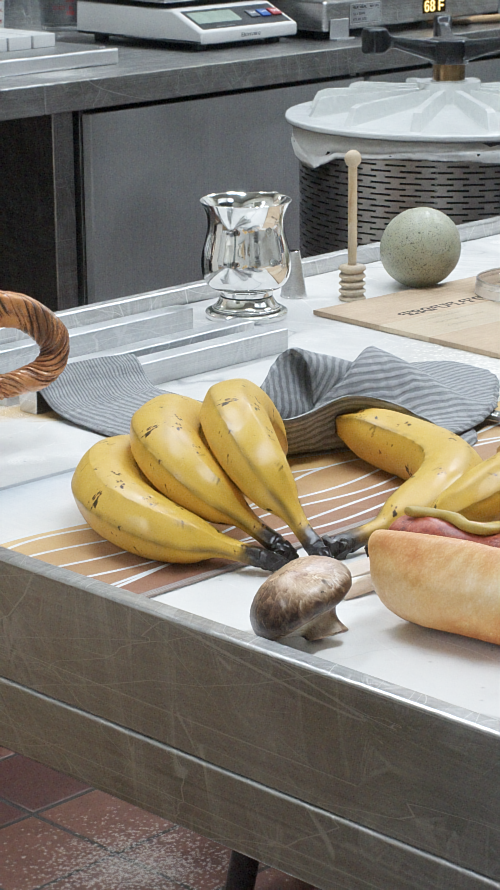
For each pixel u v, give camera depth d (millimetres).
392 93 2412
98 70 2921
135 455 1091
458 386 1354
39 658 1032
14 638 1043
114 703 999
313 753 912
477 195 2298
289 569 953
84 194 2914
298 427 1200
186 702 963
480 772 847
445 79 2410
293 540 1089
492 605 927
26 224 3003
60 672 1023
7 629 1045
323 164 2353
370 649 953
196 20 3137
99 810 2825
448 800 863
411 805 878
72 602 1005
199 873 2657
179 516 1044
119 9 3220
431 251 1616
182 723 968
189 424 1096
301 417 1195
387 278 1693
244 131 3077
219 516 1055
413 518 977
